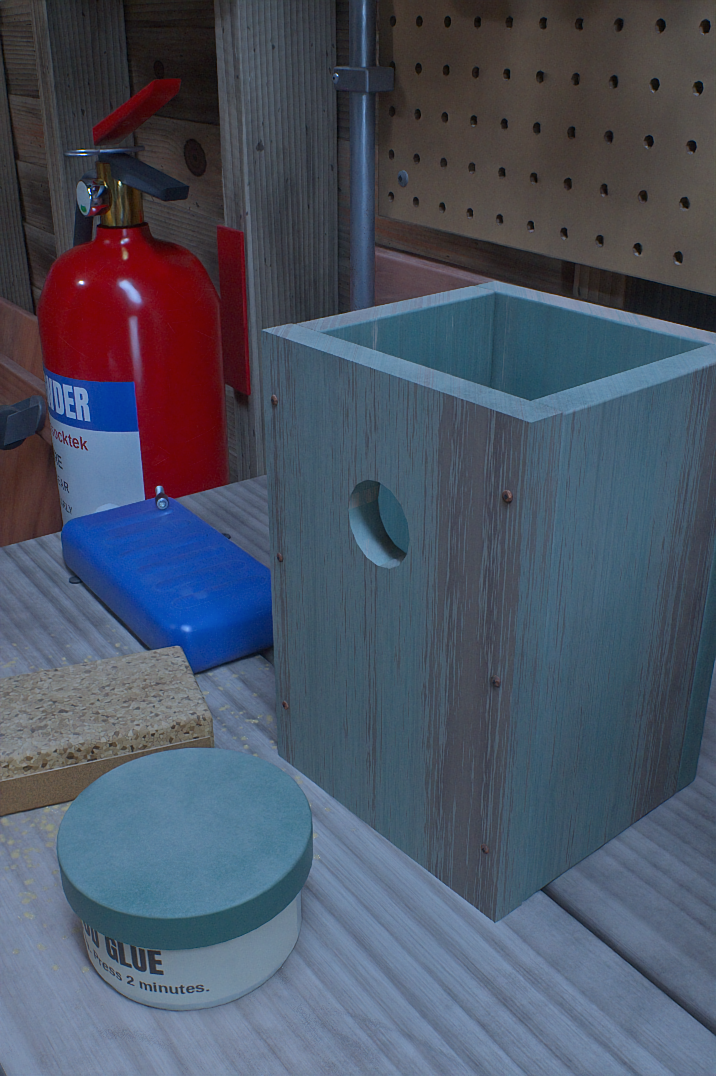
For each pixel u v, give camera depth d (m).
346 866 0.421
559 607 0.353
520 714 0.359
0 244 1.587
